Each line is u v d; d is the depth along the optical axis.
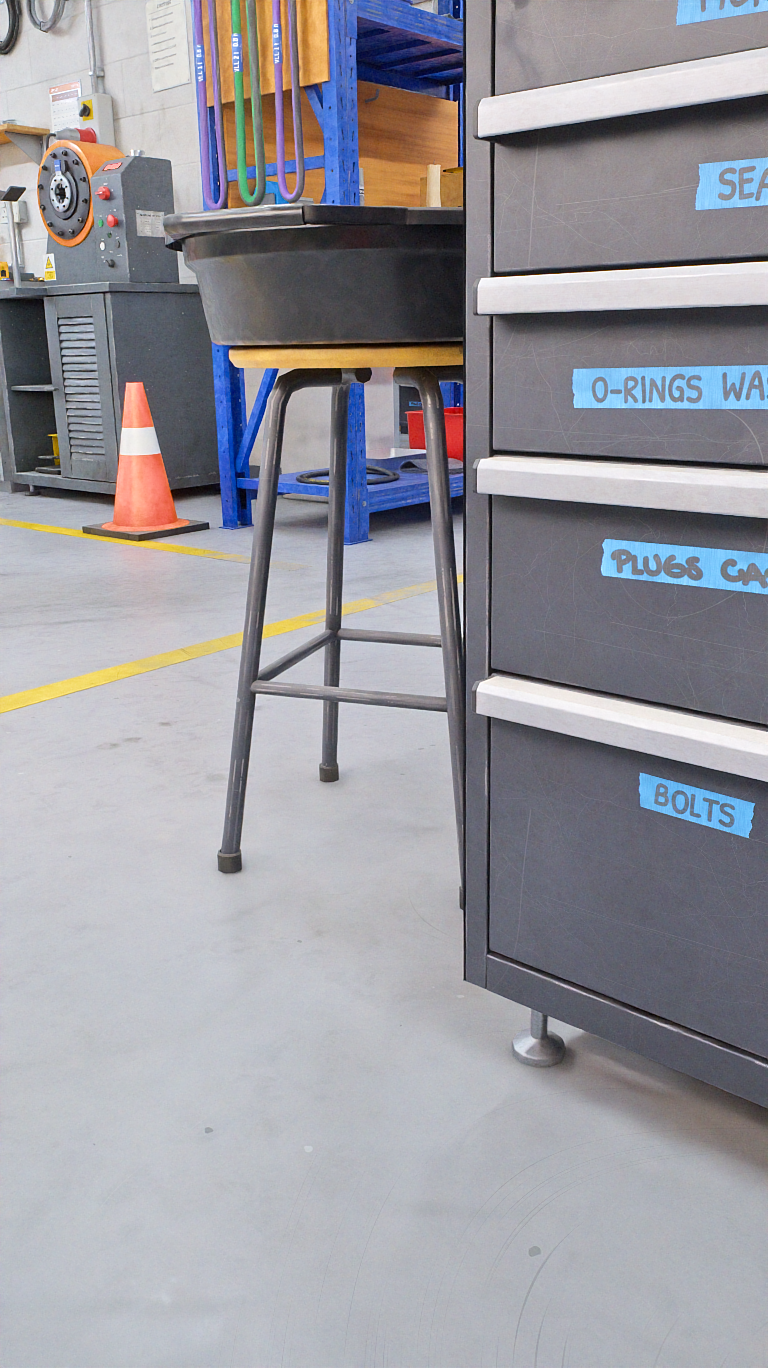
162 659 2.126
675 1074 0.912
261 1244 0.750
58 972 1.079
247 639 1.215
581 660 0.769
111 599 2.632
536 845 0.831
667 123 0.647
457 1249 0.743
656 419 0.693
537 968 0.868
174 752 1.648
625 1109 0.873
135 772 1.574
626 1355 0.663
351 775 1.547
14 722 1.792
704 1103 0.877
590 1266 0.727
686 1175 0.803
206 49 3.166
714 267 0.626
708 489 0.655
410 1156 0.827
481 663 0.825
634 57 0.650
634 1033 0.813
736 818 0.720
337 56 2.905
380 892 1.221
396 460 3.796
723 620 0.695
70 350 4.015
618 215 0.678
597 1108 0.874
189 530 3.516
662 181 0.656
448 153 4.012
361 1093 0.897
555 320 0.722
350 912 1.180
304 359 1.068
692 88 0.609
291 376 1.160
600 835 0.792
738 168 0.627
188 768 1.585
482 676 0.827
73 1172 0.819
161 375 4.017
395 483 3.459
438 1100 0.887
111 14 4.341
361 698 1.183
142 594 2.677
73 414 4.085
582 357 0.716
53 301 4.003
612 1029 0.825
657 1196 0.784
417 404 6.728
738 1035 0.757
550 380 0.734
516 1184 0.798
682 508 0.668
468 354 0.770
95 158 3.917
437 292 1.018
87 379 3.995
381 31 3.278
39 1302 0.708
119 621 2.424
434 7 6.692
